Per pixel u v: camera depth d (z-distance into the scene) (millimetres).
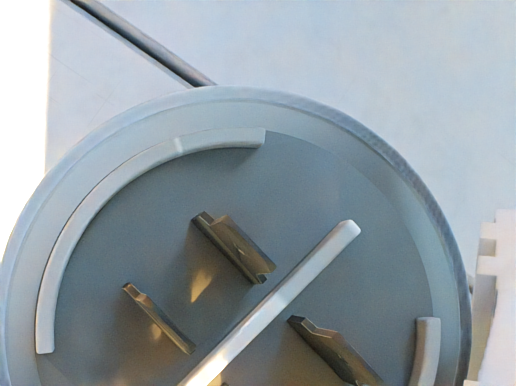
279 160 95
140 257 96
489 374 84
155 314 81
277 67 198
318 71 199
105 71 196
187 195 95
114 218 95
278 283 96
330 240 93
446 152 202
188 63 197
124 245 95
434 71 200
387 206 97
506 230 110
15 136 196
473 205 204
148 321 96
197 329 97
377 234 97
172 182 95
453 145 202
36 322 93
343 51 199
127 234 95
